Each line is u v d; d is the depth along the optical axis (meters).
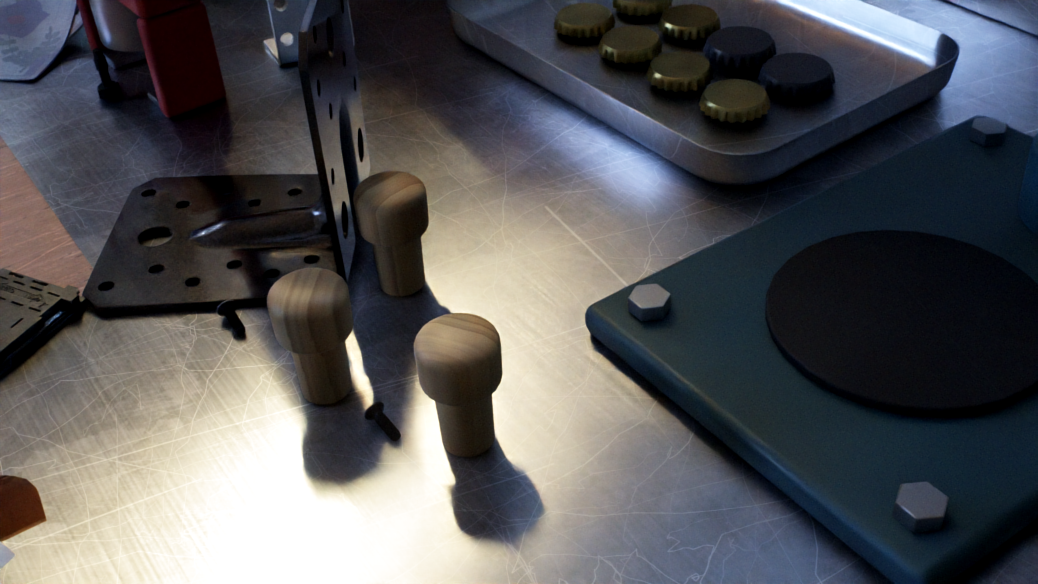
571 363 0.404
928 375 0.364
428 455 0.374
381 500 0.360
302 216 0.465
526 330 0.419
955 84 0.539
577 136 0.524
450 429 0.365
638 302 0.398
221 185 0.503
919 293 0.396
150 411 0.398
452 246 0.463
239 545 0.349
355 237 0.472
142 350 0.424
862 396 0.359
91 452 0.384
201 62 0.554
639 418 0.381
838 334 0.382
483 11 0.624
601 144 0.517
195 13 0.541
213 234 0.469
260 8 0.655
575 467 0.365
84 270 0.465
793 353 0.376
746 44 0.562
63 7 0.643
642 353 0.388
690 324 0.397
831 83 0.535
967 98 0.528
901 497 0.324
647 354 0.387
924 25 0.544
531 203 0.484
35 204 0.506
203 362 0.417
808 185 0.481
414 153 0.521
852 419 0.357
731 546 0.337
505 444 0.375
